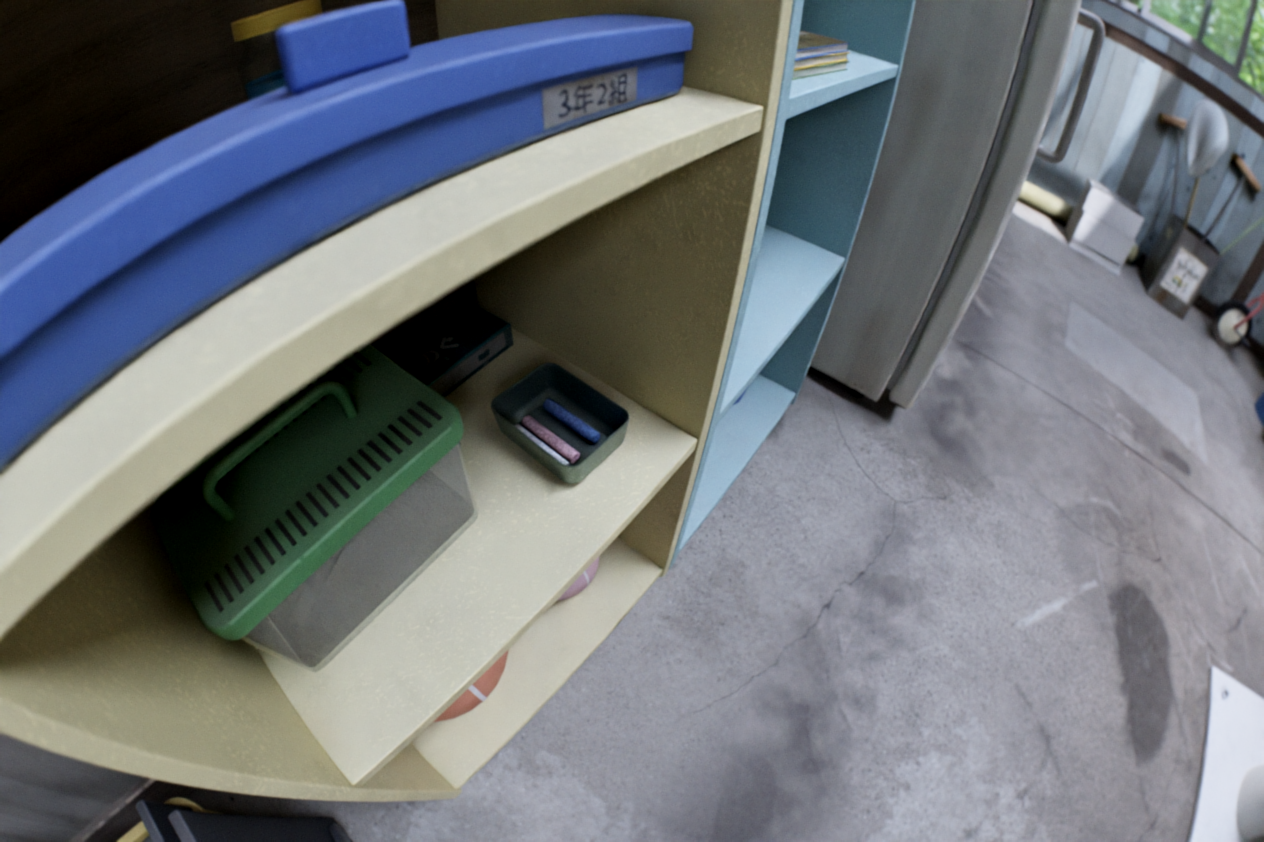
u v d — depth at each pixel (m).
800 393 0.896
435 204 0.145
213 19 0.212
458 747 0.473
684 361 0.392
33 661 0.075
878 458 0.790
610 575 0.632
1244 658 0.355
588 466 0.391
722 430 0.799
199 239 0.099
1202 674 0.384
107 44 0.165
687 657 0.580
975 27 0.406
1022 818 0.354
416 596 0.334
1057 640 0.523
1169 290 1.183
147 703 0.122
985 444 0.801
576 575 0.355
